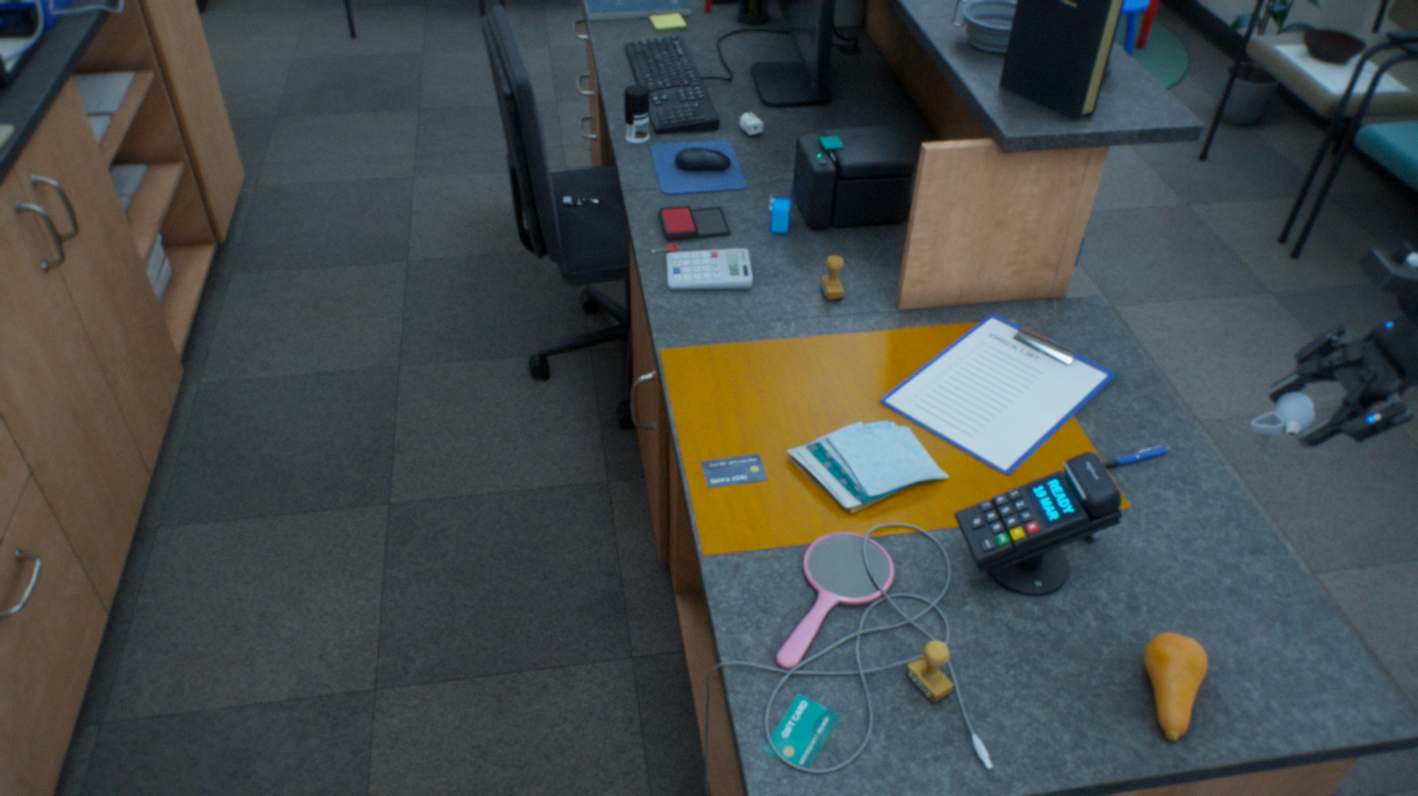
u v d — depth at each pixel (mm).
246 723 2047
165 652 2163
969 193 1703
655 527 2305
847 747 1208
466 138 3807
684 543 2103
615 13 2743
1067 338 1785
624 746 2027
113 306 2285
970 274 1809
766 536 1441
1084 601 1371
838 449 1537
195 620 2223
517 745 2024
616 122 2328
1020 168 1688
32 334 1916
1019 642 1321
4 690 1715
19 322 1873
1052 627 1339
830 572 1384
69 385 2044
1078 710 1251
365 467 2568
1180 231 3442
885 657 1300
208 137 3068
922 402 1646
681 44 2588
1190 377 2889
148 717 2056
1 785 1680
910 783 1177
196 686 2105
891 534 1448
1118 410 1651
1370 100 3001
